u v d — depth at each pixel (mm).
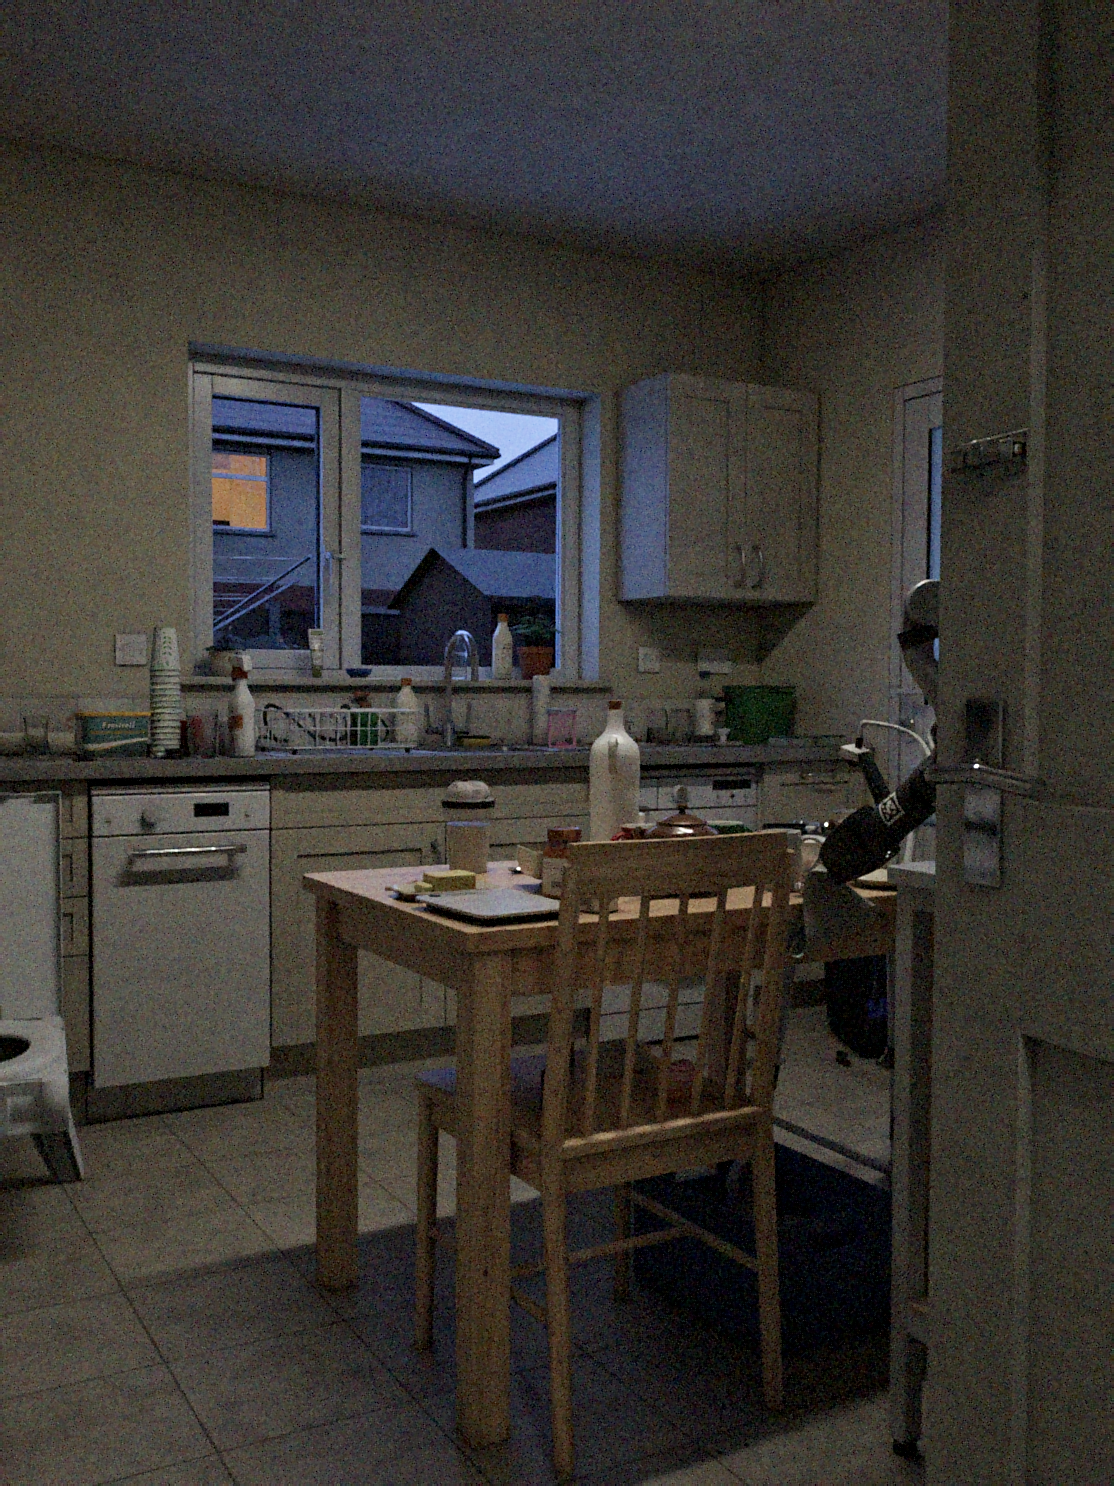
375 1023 3770
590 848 1885
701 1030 2040
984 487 1107
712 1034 2962
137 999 3440
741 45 3207
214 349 4136
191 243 4024
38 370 3831
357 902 2290
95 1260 2637
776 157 3876
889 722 4508
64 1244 2713
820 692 4803
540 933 1984
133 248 3944
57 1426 2042
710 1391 2154
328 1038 2488
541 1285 2536
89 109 3579
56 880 3149
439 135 3735
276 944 3624
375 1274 2580
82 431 3894
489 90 3454
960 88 1127
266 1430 2034
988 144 1098
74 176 3858
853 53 3245
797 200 4213
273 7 3040
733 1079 2086
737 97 3487
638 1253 2555
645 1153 2009
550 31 3144
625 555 4718
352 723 3864
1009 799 1084
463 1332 2005
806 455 4759
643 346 4797
